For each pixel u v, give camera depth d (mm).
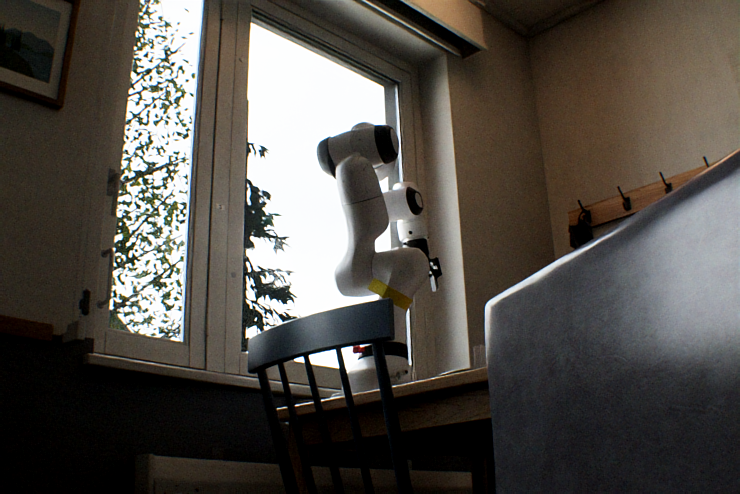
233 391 2051
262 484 1918
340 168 1984
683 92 3120
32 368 1678
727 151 2928
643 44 3305
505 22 3658
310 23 2912
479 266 2985
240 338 2315
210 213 2355
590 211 3308
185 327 2192
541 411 841
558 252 3401
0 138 1761
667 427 649
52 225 1806
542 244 3361
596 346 760
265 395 1626
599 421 740
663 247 682
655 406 667
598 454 735
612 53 3414
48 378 1699
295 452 1873
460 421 1561
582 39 3549
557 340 828
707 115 3021
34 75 1855
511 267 3141
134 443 1807
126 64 2269
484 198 3134
